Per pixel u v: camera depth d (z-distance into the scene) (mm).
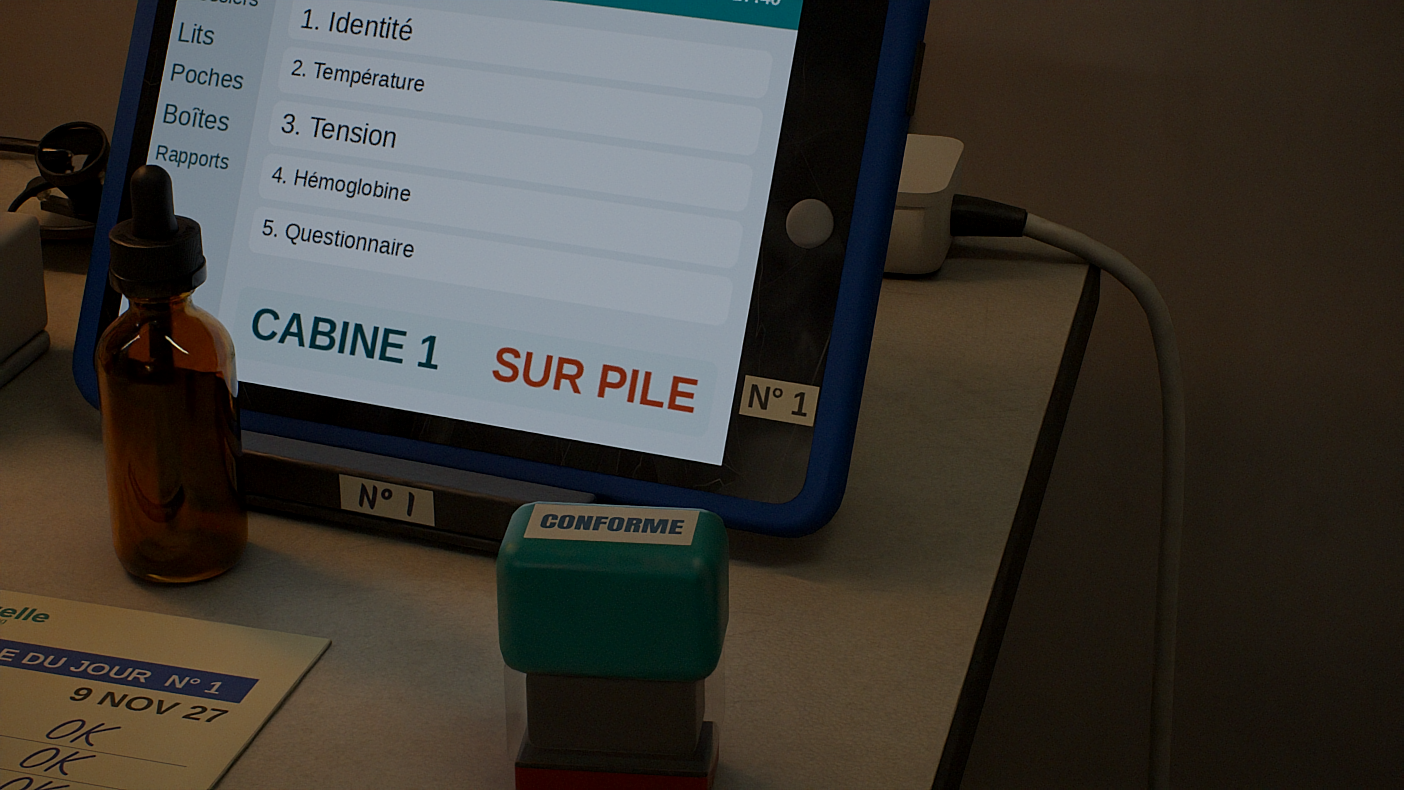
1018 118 1199
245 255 965
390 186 950
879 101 901
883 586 901
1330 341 1208
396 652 869
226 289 967
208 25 976
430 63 949
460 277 941
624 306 922
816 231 903
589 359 925
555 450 927
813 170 906
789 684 853
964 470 967
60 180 1092
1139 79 1182
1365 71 1161
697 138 919
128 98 984
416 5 952
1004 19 1183
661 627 771
